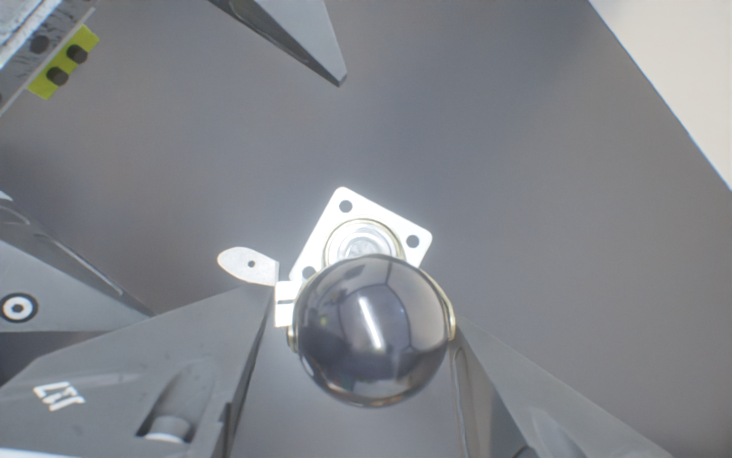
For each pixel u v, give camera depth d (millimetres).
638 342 435
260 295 104
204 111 502
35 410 55
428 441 388
